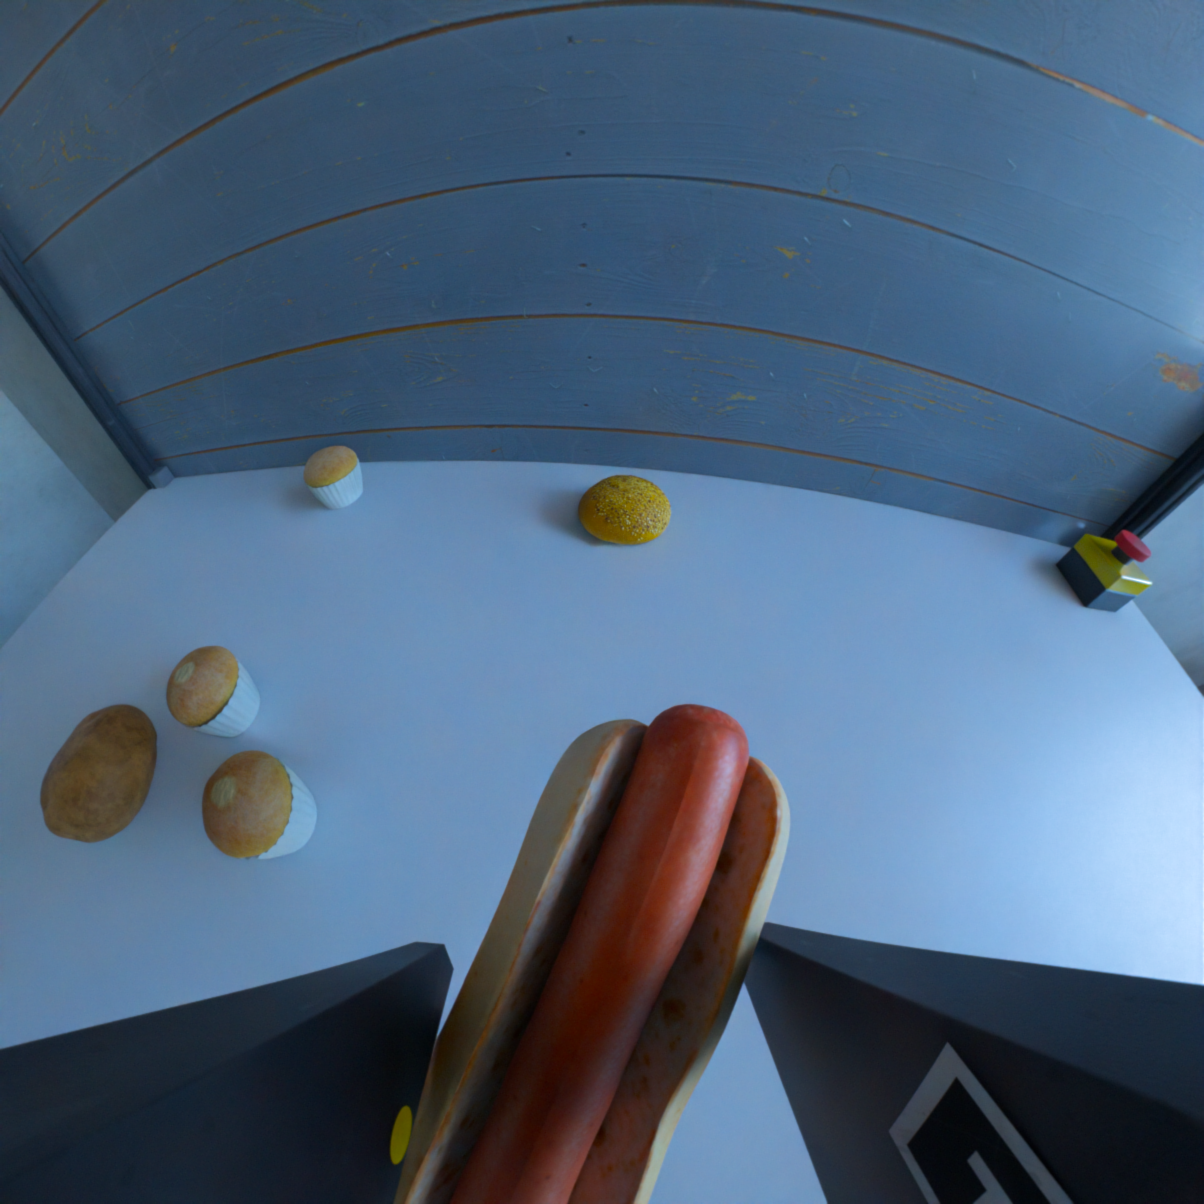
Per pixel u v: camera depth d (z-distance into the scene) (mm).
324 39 119
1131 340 155
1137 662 214
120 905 136
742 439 346
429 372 335
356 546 334
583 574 303
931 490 332
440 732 227
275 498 397
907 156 139
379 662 258
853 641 257
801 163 163
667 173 188
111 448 557
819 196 177
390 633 273
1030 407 232
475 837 189
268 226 219
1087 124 84
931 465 312
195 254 228
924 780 189
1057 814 155
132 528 397
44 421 500
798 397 301
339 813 193
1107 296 144
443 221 227
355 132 169
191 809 183
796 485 371
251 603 295
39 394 442
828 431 318
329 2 103
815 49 110
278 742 219
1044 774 174
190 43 104
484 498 367
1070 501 281
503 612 283
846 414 301
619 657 258
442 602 290
